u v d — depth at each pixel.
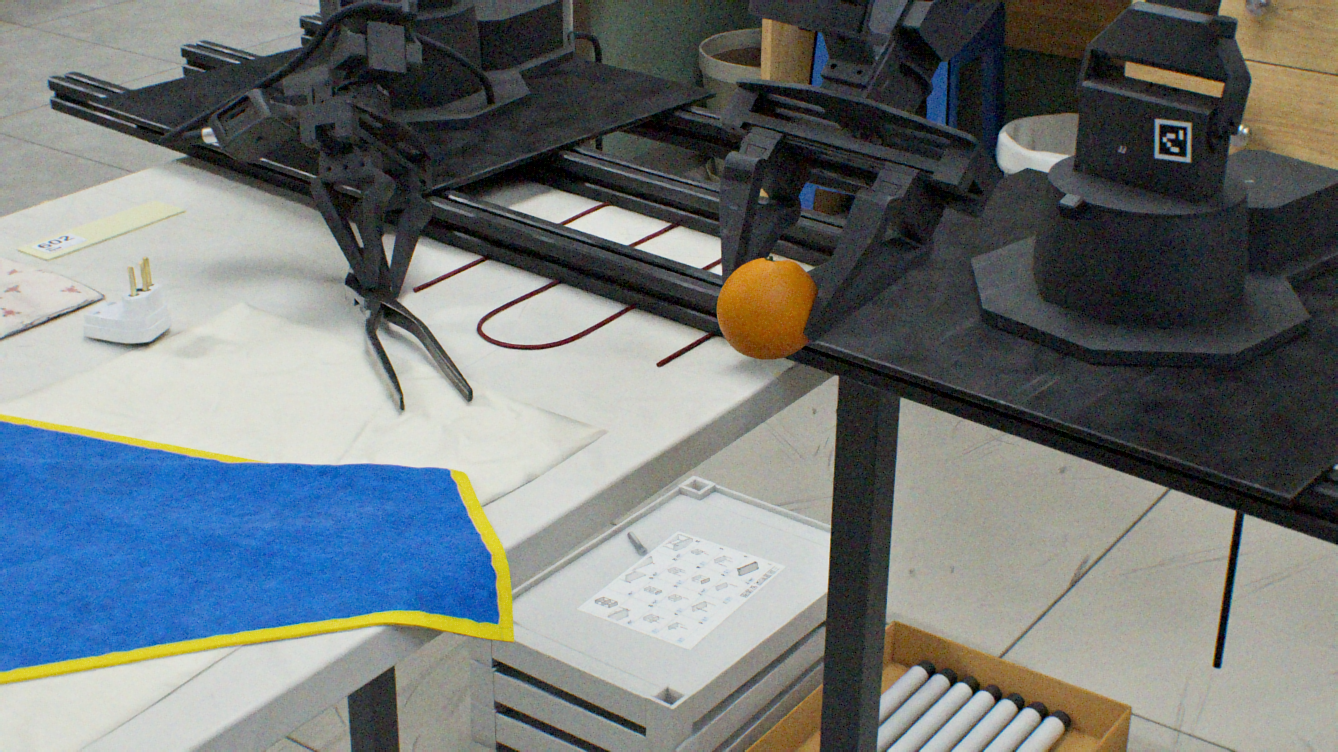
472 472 1.102
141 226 1.461
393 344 1.267
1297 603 2.426
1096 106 1.208
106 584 0.983
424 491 1.066
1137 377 1.143
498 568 1.011
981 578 2.475
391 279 1.331
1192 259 1.173
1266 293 1.240
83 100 1.692
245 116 1.337
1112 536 2.577
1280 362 1.164
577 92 1.669
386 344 1.267
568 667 2.023
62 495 1.059
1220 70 1.155
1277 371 1.152
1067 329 1.185
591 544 2.251
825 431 2.856
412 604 0.971
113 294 1.341
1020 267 1.278
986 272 1.270
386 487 1.067
